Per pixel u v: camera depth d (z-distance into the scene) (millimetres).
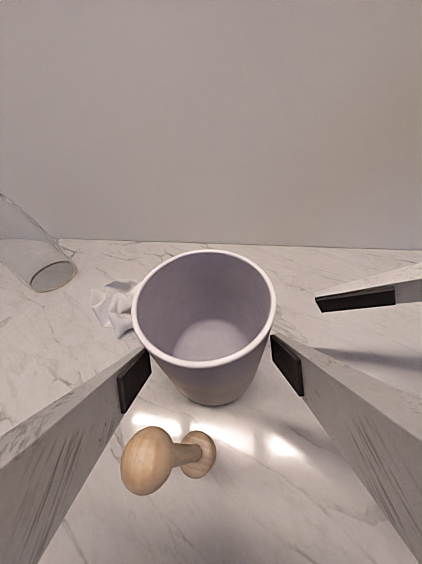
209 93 154
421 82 134
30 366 172
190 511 109
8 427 143
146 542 103
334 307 105
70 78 160
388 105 144
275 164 184
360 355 156
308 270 221
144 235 275
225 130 171
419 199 188
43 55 153
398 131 154
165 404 145
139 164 203
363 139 161
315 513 105
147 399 148
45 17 138
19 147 209
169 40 137
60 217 274
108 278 238
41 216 278
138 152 195
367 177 181
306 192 199
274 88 147
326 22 122
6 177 239
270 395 143
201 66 144
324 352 160
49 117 184
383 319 175
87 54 148
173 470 121
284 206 213
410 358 152
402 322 172
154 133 180
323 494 109
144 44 140
